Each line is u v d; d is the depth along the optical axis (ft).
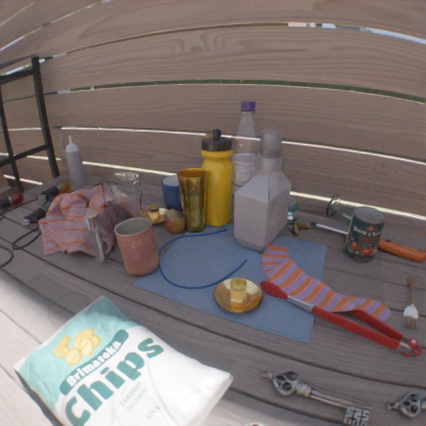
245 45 2.080
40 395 0.917
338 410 0.939
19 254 1.894
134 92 2.719
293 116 2.197
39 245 2.004
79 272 1.730
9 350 1.157
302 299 1.489
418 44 1.506
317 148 2.232
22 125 3.804
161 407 0.811
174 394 0.848
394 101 1.802
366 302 1.445
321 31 1.794
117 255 1.898
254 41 2.036
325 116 2.087
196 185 1.926
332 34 1.772
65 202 2.176
